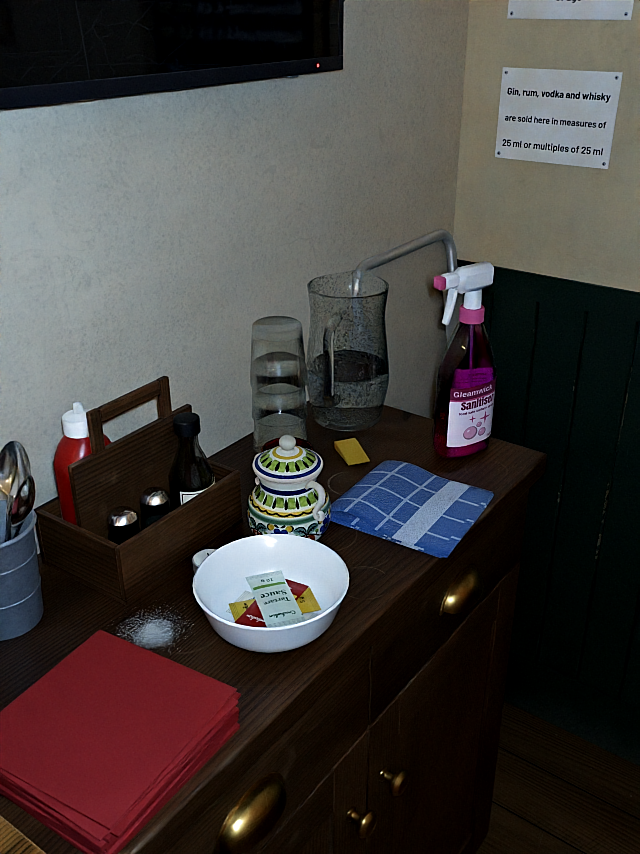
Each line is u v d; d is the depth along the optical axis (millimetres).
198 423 990
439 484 1152
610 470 1663
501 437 1783
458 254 1683
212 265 1143
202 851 793
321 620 825
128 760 703
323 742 940
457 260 1681
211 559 907
